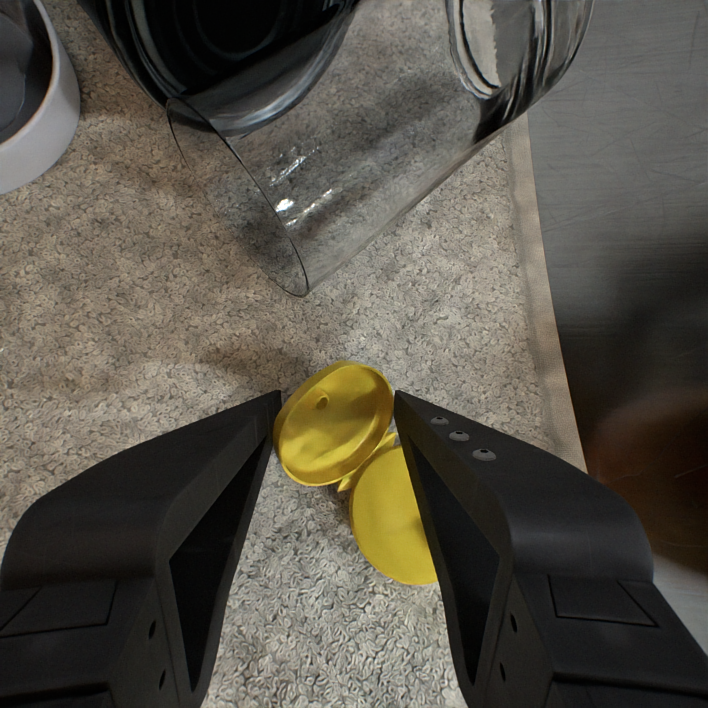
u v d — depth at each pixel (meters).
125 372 0.162
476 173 0.190
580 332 0.177
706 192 0.195
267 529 0.149
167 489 0.074
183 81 0.159
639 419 0.168
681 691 0.061
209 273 0.174
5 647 0.062
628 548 0.070
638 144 0.200
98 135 0.187
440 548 0.105
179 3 0.143
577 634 0.063
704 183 0.196
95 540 0.068
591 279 0.183
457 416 0.114
